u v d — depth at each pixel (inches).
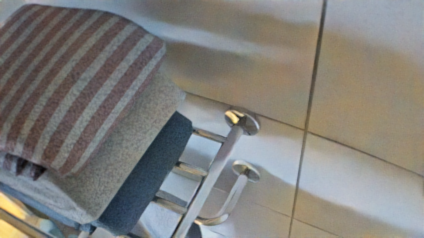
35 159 9.68
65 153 9.90
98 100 10.75
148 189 15.05
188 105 18.45
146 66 11.80
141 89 11.87
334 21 10.83
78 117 10.33
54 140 9.80
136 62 11.57
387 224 21.38
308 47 12.28
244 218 29.63
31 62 10.62
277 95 15.30
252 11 11.63
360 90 13.18
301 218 25.43
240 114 16.97
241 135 17.65
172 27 13.60
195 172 16.39
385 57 11.33
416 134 13.98
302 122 16.31
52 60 10.55
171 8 12.63
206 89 16.69
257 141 19.13
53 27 11.24
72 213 12.76
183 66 15.70
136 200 14.67
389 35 10.48
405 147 14.95
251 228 31.02
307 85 14.07
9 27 11.03
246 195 25.65
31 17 11.33
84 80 10.54
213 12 12.23
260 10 11.48
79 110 10.38
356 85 13.04
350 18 10.49
